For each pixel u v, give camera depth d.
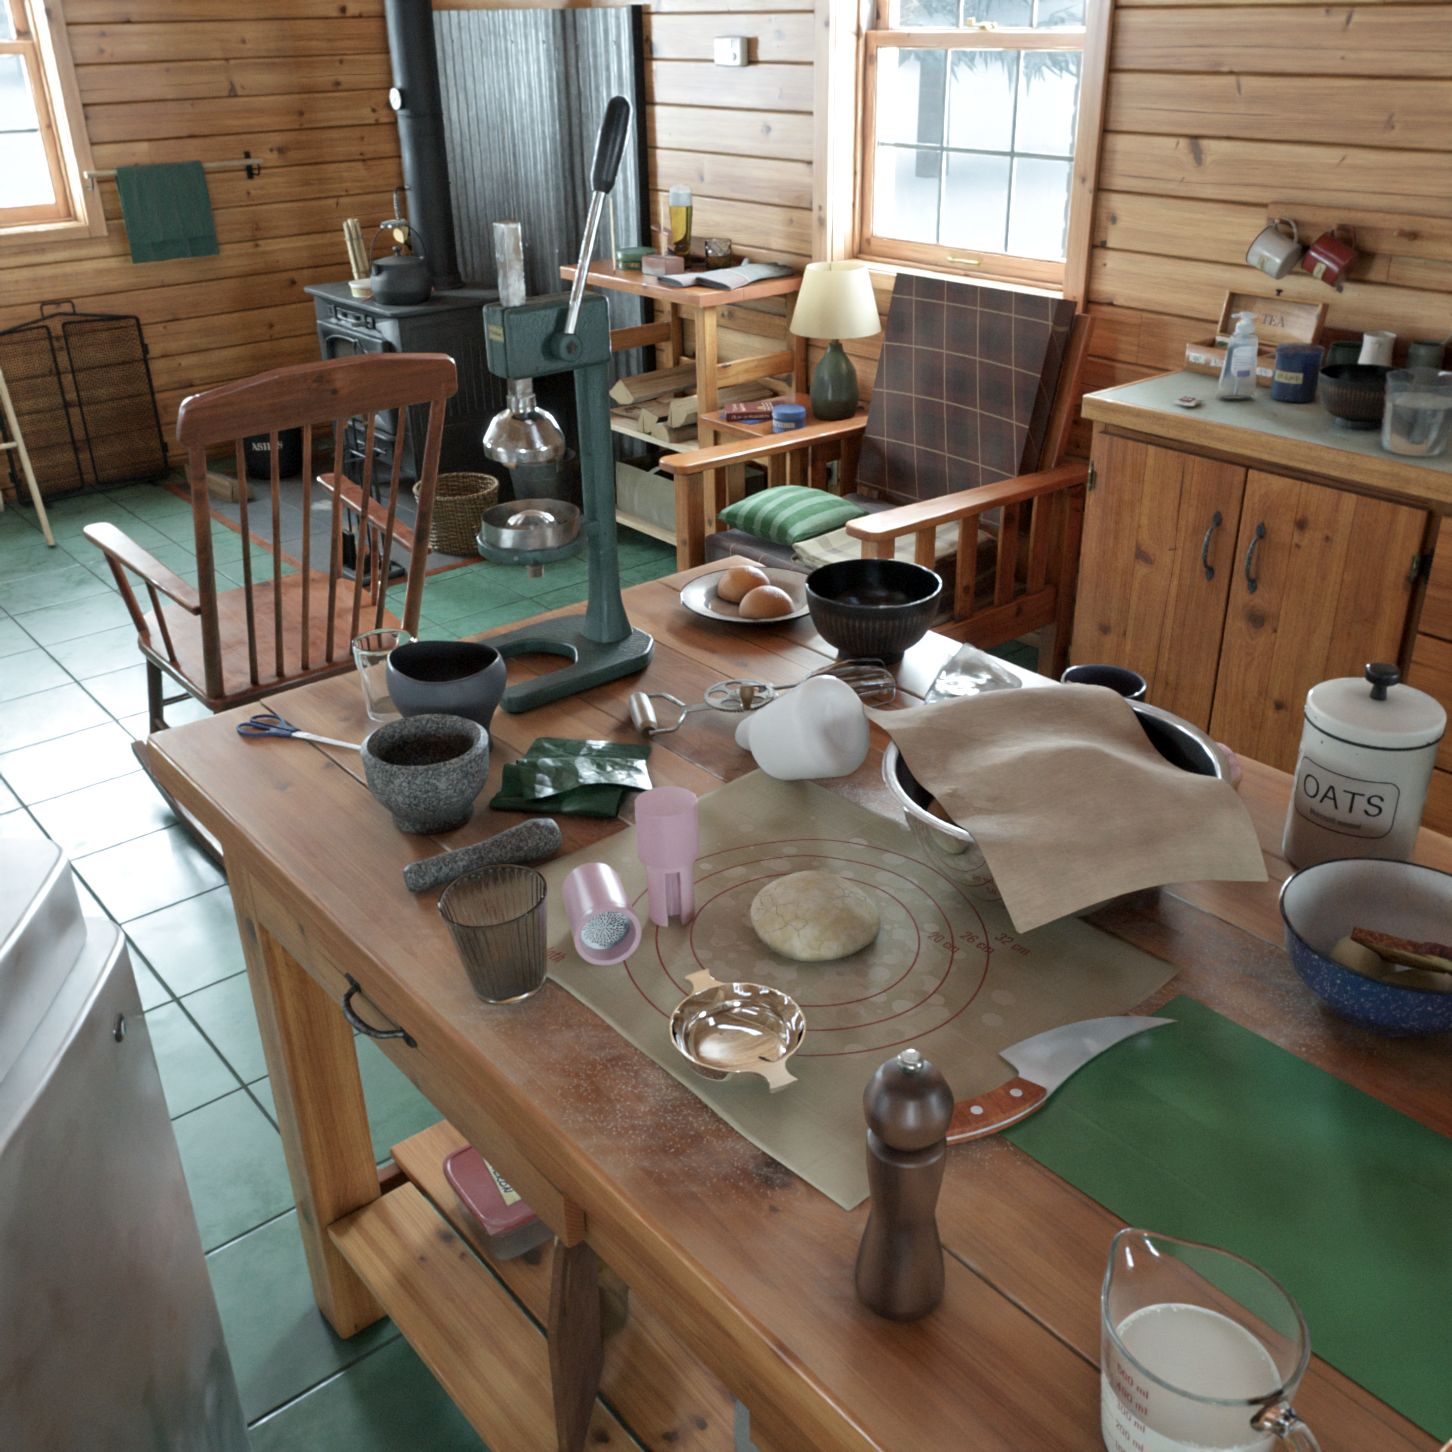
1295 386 2.807
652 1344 1.685
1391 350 2.853
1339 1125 1.024
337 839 1.405
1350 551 2.579
